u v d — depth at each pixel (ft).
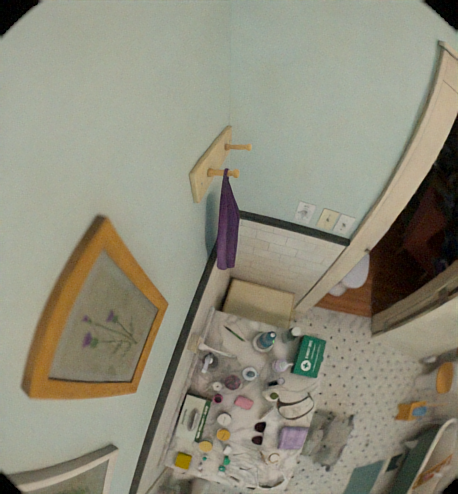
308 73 1.183
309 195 2.380
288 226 2.857
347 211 2.359
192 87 0.942
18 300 0.332
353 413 4.234
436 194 5.223
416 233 5.806
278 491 2.858
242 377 2.826
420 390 4.017
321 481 2.885
